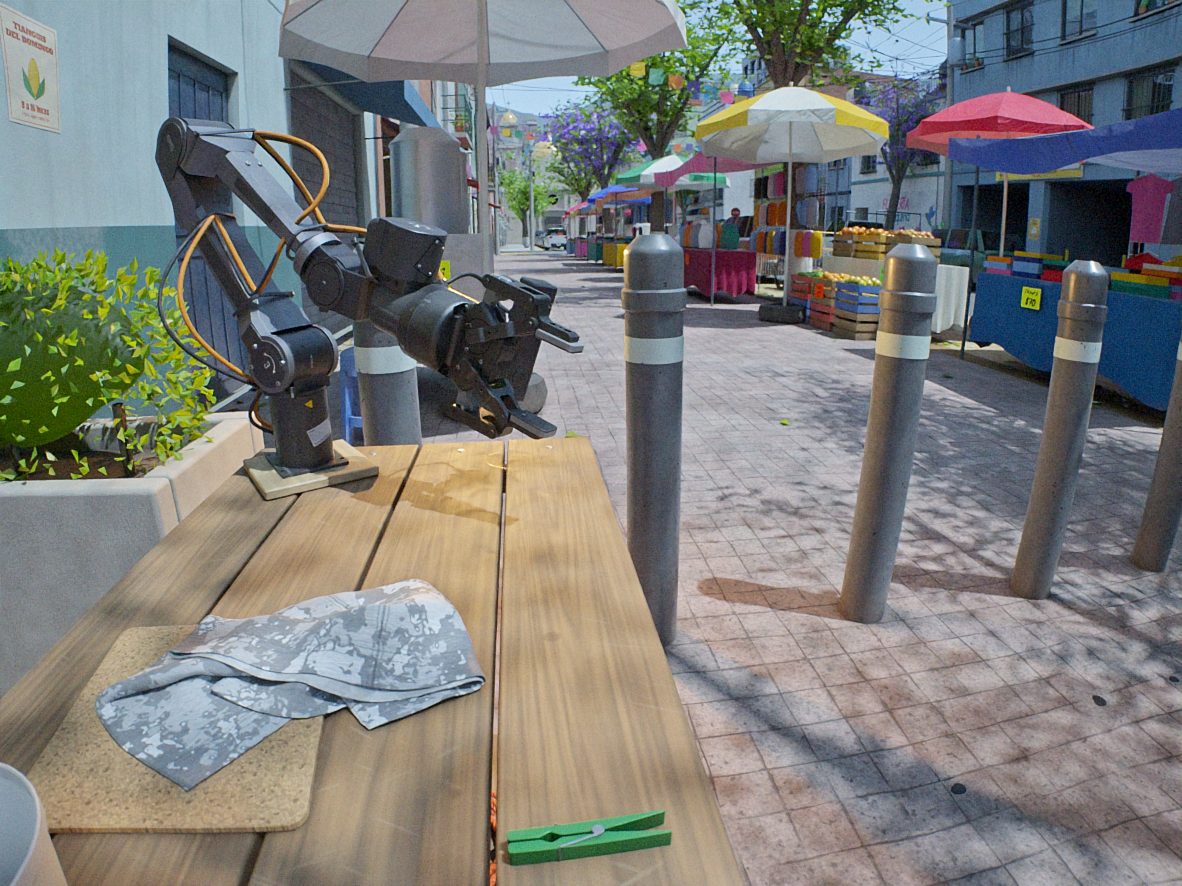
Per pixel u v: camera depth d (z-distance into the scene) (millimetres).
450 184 3437
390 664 367
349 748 320
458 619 409
